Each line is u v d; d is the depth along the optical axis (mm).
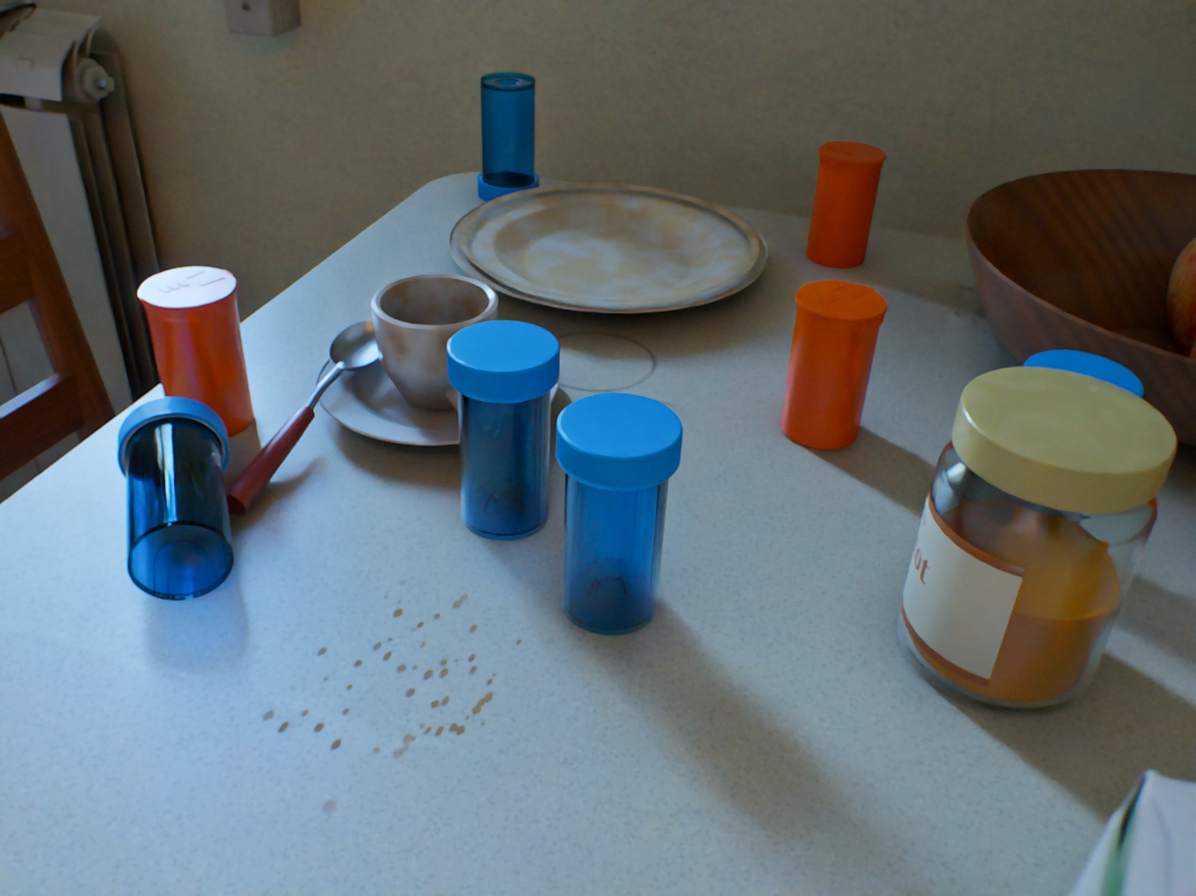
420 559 450
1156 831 121
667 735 377
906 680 403
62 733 367
